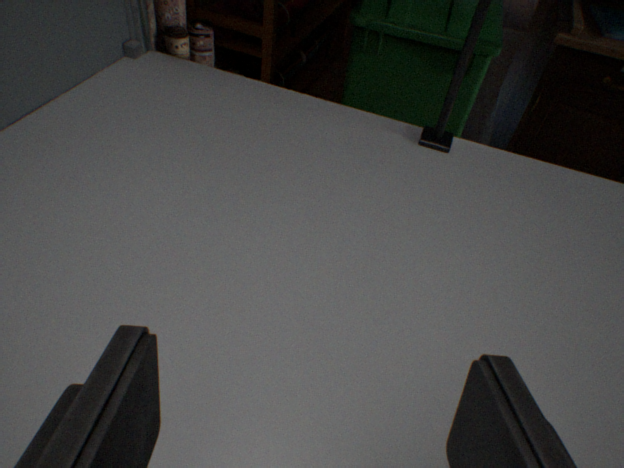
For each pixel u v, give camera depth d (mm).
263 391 513
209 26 1864
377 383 536
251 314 581
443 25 1519
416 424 507
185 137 826
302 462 466
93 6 881
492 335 603
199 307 579
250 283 615
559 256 724
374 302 618
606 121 1671
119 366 87
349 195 768
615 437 526
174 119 861
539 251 727
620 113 1633
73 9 840
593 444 517
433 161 866
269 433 482
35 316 544
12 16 734
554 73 1625
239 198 730
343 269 652
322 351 556
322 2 2628
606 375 582
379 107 1738
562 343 608
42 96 834
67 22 836
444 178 833
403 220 740
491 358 101
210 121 871
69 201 681
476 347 587
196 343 544
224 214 701
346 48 3207
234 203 721
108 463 78
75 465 70
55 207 669
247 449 468
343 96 1753
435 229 734
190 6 2017
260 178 771
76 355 517
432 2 1567
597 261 726
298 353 551
